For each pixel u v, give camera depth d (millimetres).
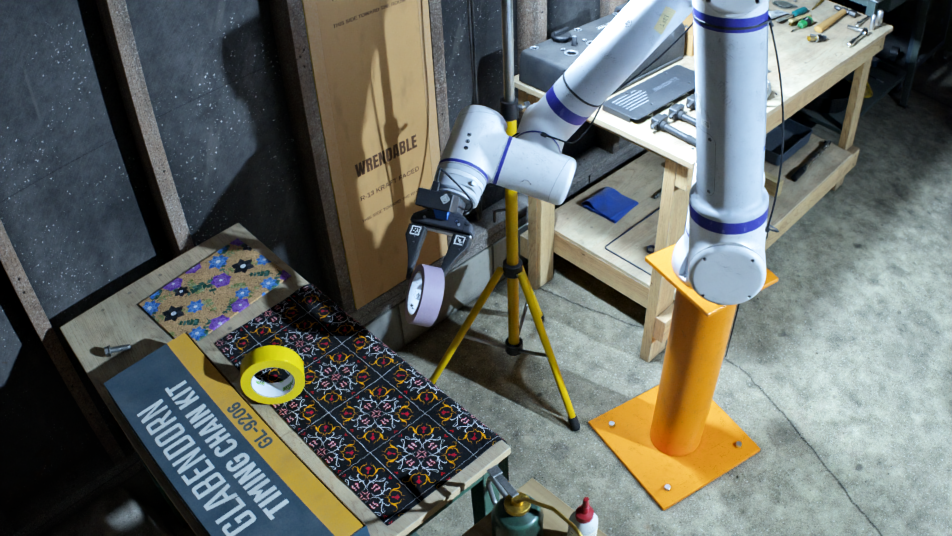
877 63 3673
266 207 2012
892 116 3692
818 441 2232
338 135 1955
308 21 1709
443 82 2121
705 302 1735
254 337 1512
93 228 1650
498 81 2411
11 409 1675
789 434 2260
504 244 2707
